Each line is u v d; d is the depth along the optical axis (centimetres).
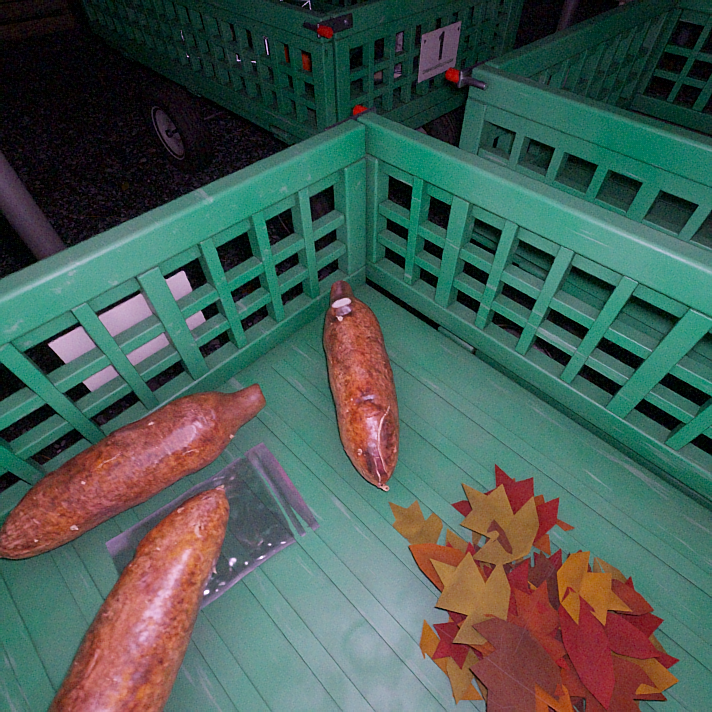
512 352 44.5
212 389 45.2
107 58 204.2
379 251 52.0
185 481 39.3
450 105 92.9
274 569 34.8
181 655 28.5
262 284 44.0
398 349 49.0
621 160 43.0
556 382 42.4
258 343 46.5
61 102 174.3
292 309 48.8
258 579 34.2
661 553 35.3
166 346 39.6
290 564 35.1
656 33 75.0
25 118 164.2
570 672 29.1
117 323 35.1
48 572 34.8
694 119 80.2
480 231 61.0
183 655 28.8
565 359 65.3
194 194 32.9
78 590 33.8
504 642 29.8
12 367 29.0
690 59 76.3
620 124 41.1
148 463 34.7
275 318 47.0
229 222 35.0
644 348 34.1
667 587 33.9
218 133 155.8
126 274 31.0
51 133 157.8
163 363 38.8
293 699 29.7
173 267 34.6
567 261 34.3
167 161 143.8
